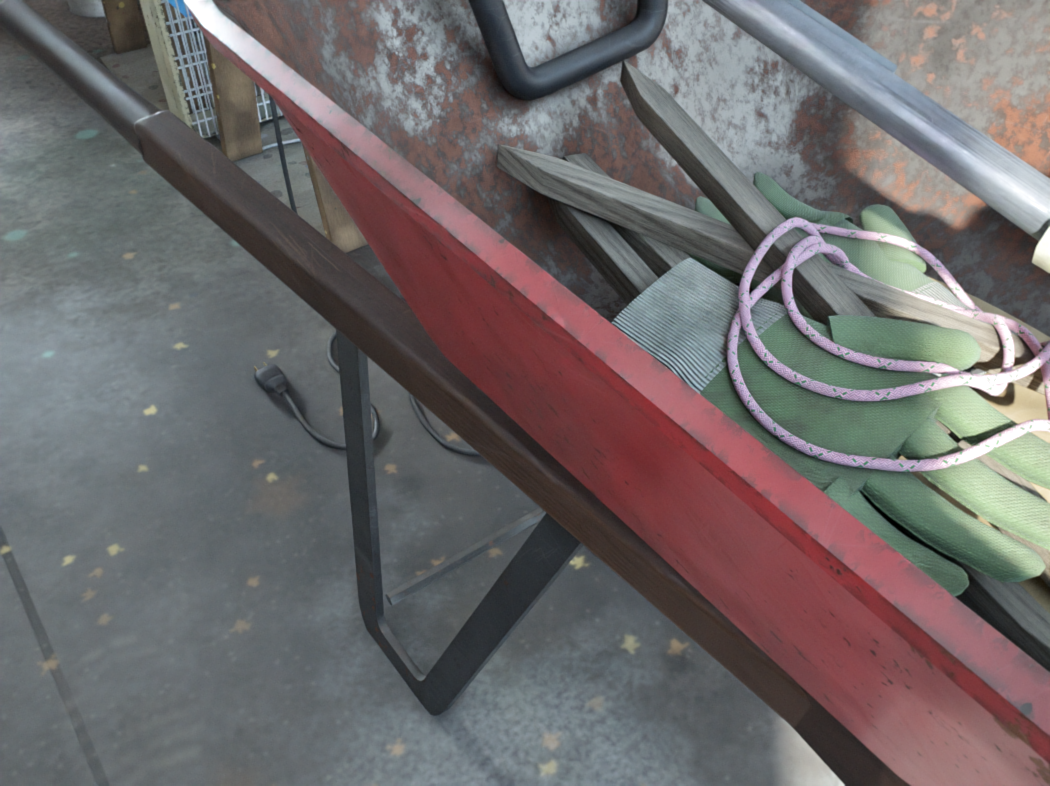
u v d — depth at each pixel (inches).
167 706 33.00
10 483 41.15
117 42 76.01
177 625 35.51
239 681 33.69
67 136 66.01
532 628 35.15
